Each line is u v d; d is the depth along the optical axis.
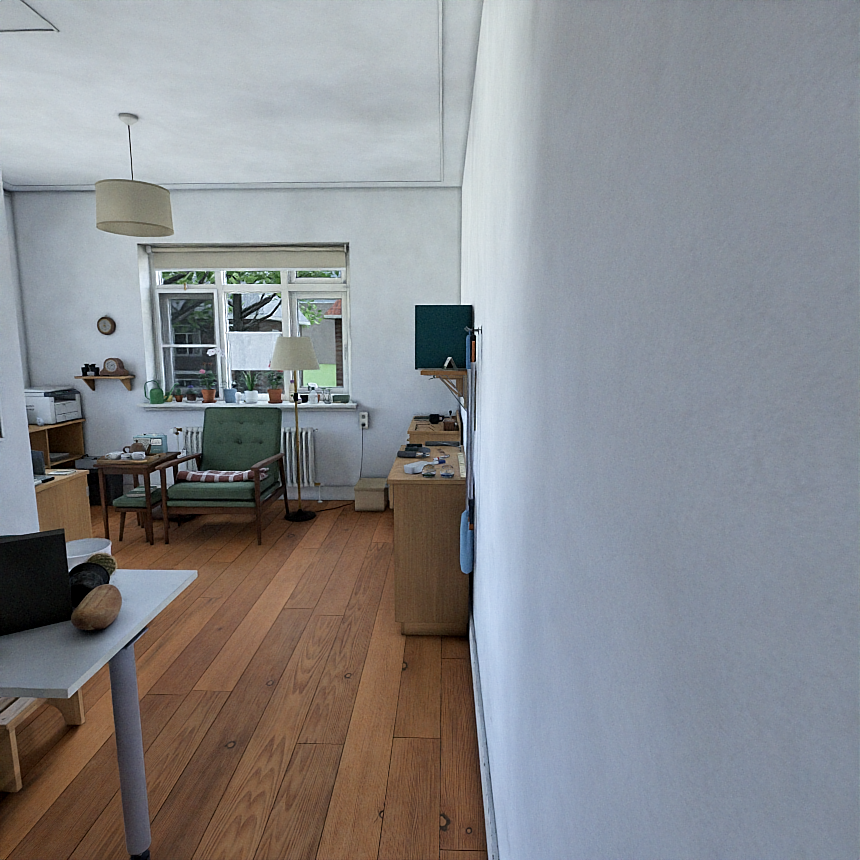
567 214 0.662
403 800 1.737
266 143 3.674
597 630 0.526
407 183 4.590
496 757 1.494
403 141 3.640
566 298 0.666
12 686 1.129
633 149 0.431
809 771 0.220
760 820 0.254
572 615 0.627
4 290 2.279
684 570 0.337
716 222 0.299
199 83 2.826
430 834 1.615
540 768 0.825
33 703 1.822
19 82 2.805
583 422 0.583
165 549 3.873
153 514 4.480
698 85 0.320
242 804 1.720
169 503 3.940
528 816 0.937
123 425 5.084
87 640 1.306
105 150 3.797
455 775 1.838
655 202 0.386
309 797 1.748
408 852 1.558
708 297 0.308
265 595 3.163
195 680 2.359
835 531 0.207
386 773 1.847
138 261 4.863
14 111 3.154
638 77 0.420
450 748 1.962
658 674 0.376
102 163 4.069
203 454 4.492
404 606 2.708
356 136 3.552
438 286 4.814
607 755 0.491
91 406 5.066
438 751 1.948
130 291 4.900
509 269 1.249
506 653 1.273
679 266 0.346
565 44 0.675
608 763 0.488
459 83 2.830
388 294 4.837
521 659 1.031
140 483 5.162
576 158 0.618
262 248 4.914
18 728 2.058
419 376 4.935
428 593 2.694
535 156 0.897
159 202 3.233
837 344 0.206
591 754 0.544
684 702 0.336
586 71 0.575
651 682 0.389
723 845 0.287
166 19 2.266
